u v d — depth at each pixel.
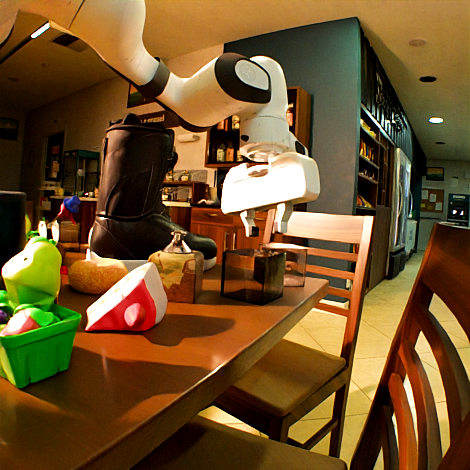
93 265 0.566
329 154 2.998
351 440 1.223
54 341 0.250
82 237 4.256
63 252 0.709
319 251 1.159
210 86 0.521
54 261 0.284
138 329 0.384
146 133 0.658
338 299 2.965
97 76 4.749
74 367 0.279
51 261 0.281
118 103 4.722
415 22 2.697
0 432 0.177
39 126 6.290
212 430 0.625
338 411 1.035
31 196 6.446
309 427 1.322
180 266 0.515
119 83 4.722
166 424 0.237
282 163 0.538
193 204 3.322
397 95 4.568
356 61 2.816
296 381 0.852
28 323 0.241
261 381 0.846
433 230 0.474
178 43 3.672
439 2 2.333
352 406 1.486
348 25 2.835
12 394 0.219
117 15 0.396
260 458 0.547
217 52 3.693
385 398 0.492
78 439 0.185
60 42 3.484
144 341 0.358
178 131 4.030
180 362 0.316
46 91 5.369
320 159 3.047
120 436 0.196
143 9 0.432
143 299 0.387
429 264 0.457
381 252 4.296
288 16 2.943
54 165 5.066
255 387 0.813
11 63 4.033
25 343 0.223
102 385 0.256
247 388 0.806
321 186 3.048
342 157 2.930
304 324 2.699
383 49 3.352
